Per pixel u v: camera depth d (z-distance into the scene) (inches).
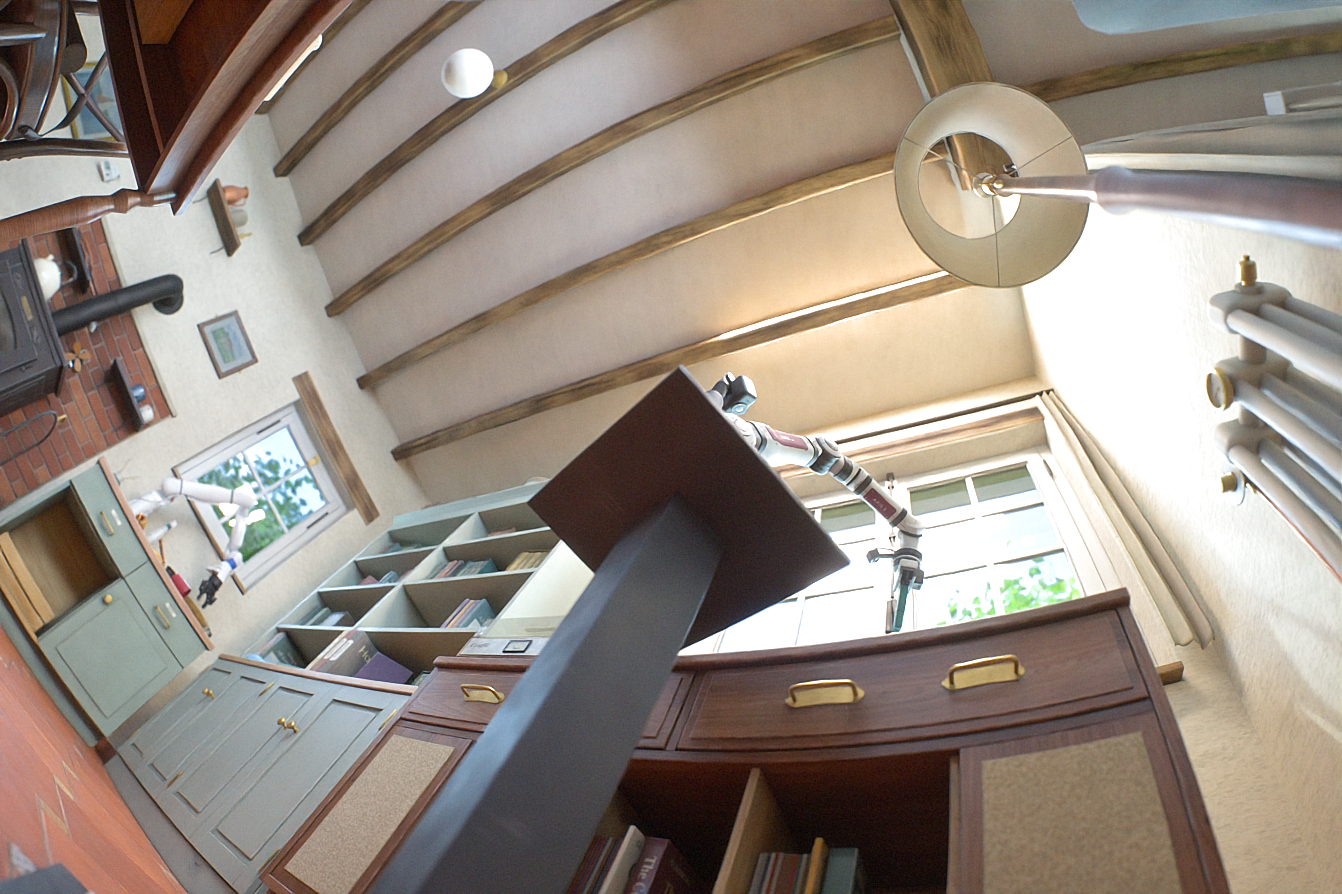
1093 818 14.66
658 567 25.24
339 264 132.32
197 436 97.43
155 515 85.48
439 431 139.80
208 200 103.75
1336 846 11.79
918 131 37.71
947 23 64.14
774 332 100.05
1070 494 63.22
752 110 88.23
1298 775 16.81
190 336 98.40
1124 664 19.71
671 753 28.17
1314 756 15.65
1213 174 26.43
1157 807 13.37
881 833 25.57
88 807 22.16
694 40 85.32
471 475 146.18
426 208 117.03
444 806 15.01
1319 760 15.11
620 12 82.81
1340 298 13.27
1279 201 6.68
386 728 38.25
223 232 106.00
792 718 27.04
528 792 15.00
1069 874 13.29
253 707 56.17
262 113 117.69
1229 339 24.39
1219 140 20.55
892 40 74.41
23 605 49.81
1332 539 11.96
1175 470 36.83
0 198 56.66
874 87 79.69
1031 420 76.56
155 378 89.32
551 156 103.25
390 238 123.61
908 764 22.52
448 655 67.28
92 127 73.96
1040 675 22.01
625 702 19.65
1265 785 19.34
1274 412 15.34
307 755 43.94
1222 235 22.03
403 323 132.89
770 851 24.68
